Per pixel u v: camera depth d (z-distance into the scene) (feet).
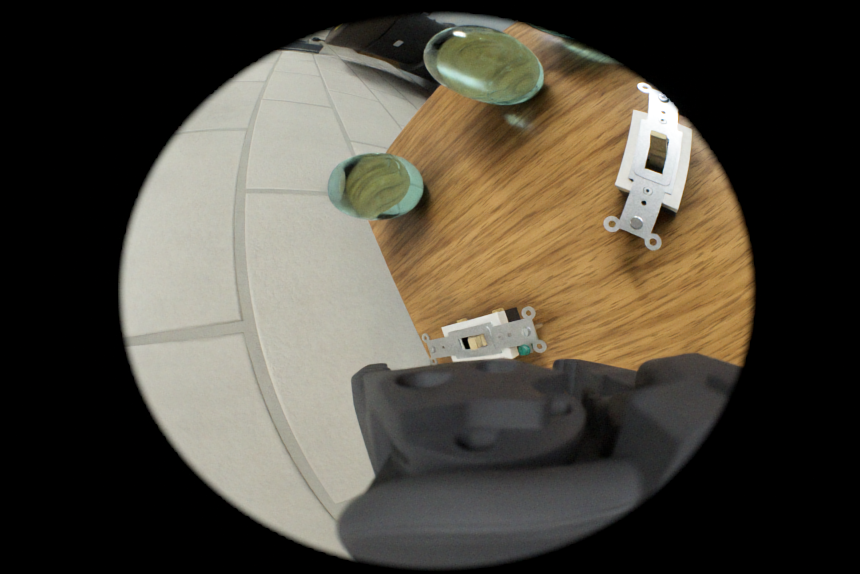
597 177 0.401
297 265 0.951
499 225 0.581
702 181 0.247
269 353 0.729
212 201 0.815
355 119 1.897
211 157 0.878
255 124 1.170
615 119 0.333
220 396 0.553
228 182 0.901
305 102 1.639
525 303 0.560
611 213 0.398
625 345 0.407
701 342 0.290
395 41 2.276
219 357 0.613
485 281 0.632
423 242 0.773
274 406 0.651
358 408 0.184
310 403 0.723
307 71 2.148
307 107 1.606
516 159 0.517
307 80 1.958
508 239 0.570
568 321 0.492
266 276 0.850
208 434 0.458
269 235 0.933
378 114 2.234
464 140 0.608
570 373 0.265
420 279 0.804
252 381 0.645
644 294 0.375
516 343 0.492
